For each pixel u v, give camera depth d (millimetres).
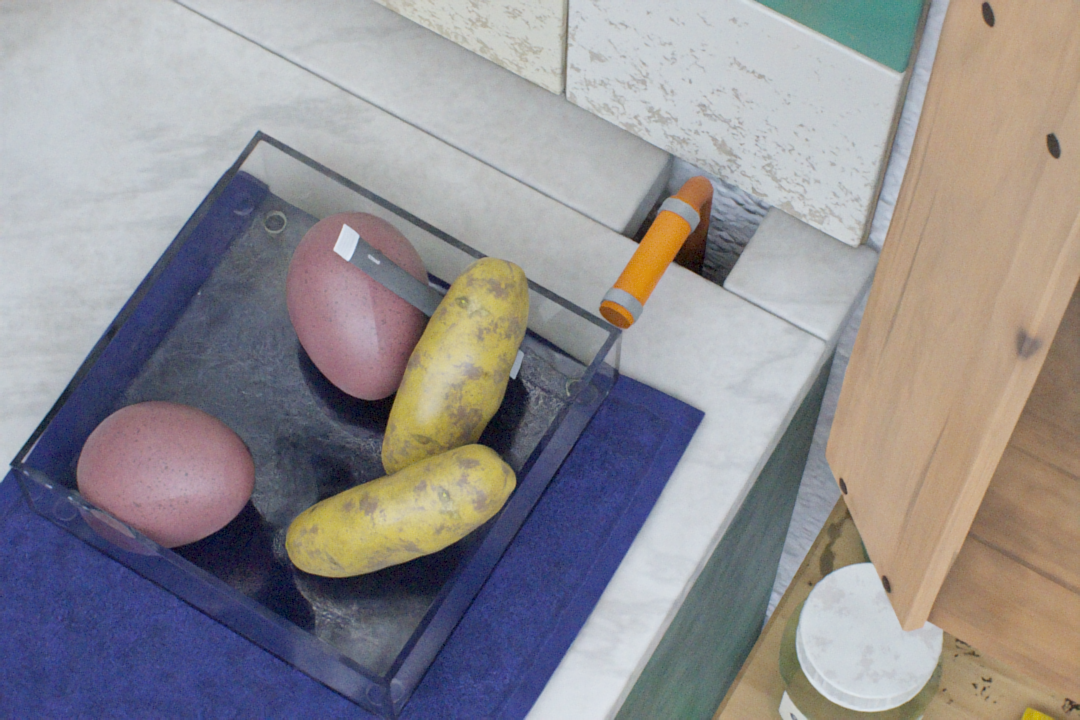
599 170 1179
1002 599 851
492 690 1077
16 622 1087
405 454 1077
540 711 1078
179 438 1044
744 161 1148
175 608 1090
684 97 1129
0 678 1077
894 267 742
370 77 1198
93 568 1097
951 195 673
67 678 1077
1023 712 1202
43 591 1092
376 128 1187
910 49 1008
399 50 1203
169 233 1165
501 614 1090
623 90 1153
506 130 1187
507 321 1069
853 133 1079
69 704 1073
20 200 1171
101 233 1165
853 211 1133
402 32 1207
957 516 764
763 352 1144
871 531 859
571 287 1156
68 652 1082
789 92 1079
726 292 1156
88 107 1190
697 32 1078
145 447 1044
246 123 1187
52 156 1180
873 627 1110
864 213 1130
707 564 1213
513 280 1072
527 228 1167
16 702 1073
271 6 1212
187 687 1076
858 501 862
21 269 1157
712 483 1119
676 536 1109
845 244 1165
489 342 1066
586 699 1080
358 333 1081
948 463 750
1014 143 616
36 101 1191
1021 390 682
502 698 1075
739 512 1227
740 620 1489
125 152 1181
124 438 1050
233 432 1060
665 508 1114
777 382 1138
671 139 1167
